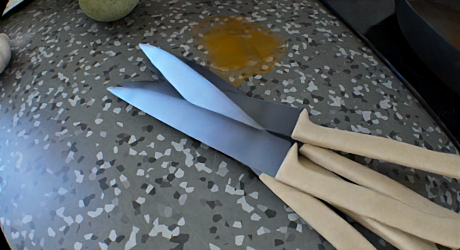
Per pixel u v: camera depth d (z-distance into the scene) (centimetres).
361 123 20.0
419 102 21.8
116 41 23.5
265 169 15.4
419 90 22.0
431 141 19.5
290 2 29.6
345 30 27.2
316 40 25.6
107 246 13.4
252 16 27.1
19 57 21.8
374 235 15.0
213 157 17.4
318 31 26.6
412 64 24.1
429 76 23.4
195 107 17.6
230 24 26.0
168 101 18.1
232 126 16.7
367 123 20.0
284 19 27.3
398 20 26.8
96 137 17.4
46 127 17.5
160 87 19.6
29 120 17.7
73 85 20.0
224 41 24.2
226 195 16.0
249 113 17.5
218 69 22.0
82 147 16.9
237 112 17.3
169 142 17.7
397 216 13.0
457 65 19.1
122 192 15.4
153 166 16.6
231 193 16.1
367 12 29.0
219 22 26.1
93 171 16.0
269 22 26.7
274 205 15.8
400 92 22.4
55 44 23.0
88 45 23.0
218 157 17.4
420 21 20.6
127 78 20.8
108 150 17.0
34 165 15.6
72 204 14.5
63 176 15.5
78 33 24.1
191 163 17.0
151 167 16.6
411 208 13.1
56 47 22.7
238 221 15.1
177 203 15.4
